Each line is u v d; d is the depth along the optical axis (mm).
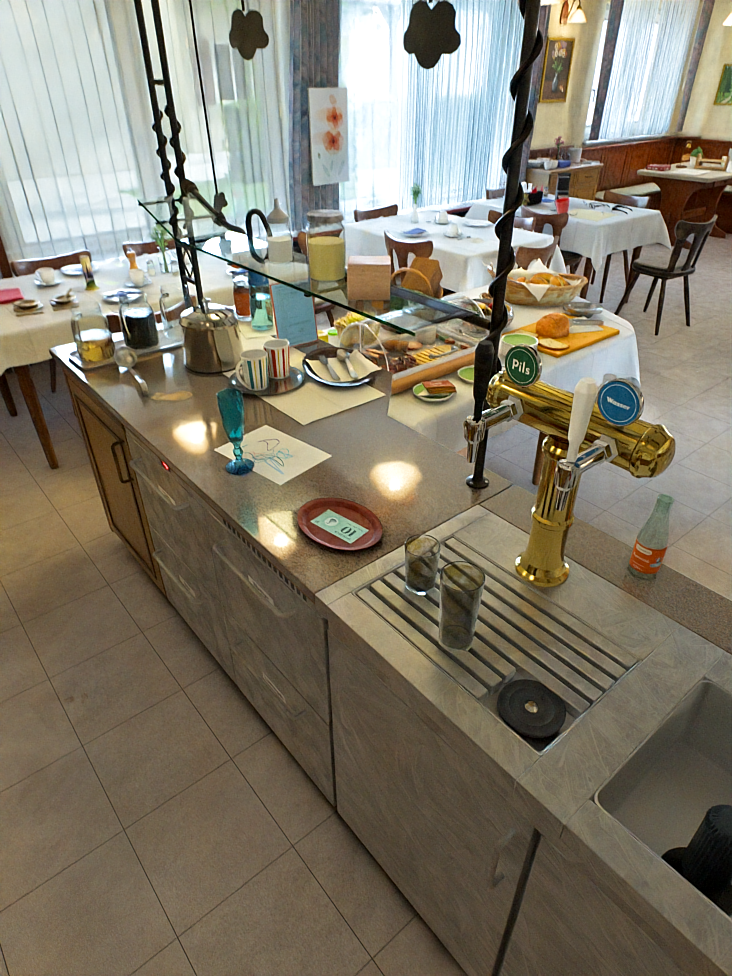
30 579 2521
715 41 7567
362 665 1159
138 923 1504
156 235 3457
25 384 2936
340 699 1306
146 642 2243
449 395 2181
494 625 1098
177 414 1768
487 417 1013
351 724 1309
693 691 980
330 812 1728
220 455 1579
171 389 1906
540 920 988
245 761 1856
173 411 1783
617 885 766
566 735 914
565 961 974
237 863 1618
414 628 1113
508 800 931
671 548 2678
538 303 3021
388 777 1258
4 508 2930
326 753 1504
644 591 1166
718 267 6465
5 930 1492
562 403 1009
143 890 1565
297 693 1509
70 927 1498
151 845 1656
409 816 1247
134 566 2586
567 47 6335
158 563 2178
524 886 1033
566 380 2507
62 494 3025
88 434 2279
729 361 4388
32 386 2963
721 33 7493
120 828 1693
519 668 1029
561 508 932
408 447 1611
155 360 2096
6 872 1600
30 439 3476
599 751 893
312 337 2218
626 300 5470
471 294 3199
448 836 1139
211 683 2092
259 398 1853
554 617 1118
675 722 999
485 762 903
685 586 1177
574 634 1094
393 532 1316
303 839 1668
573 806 826
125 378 1974
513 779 862
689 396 3920
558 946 973
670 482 3105
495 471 3192
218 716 1985
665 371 4244
